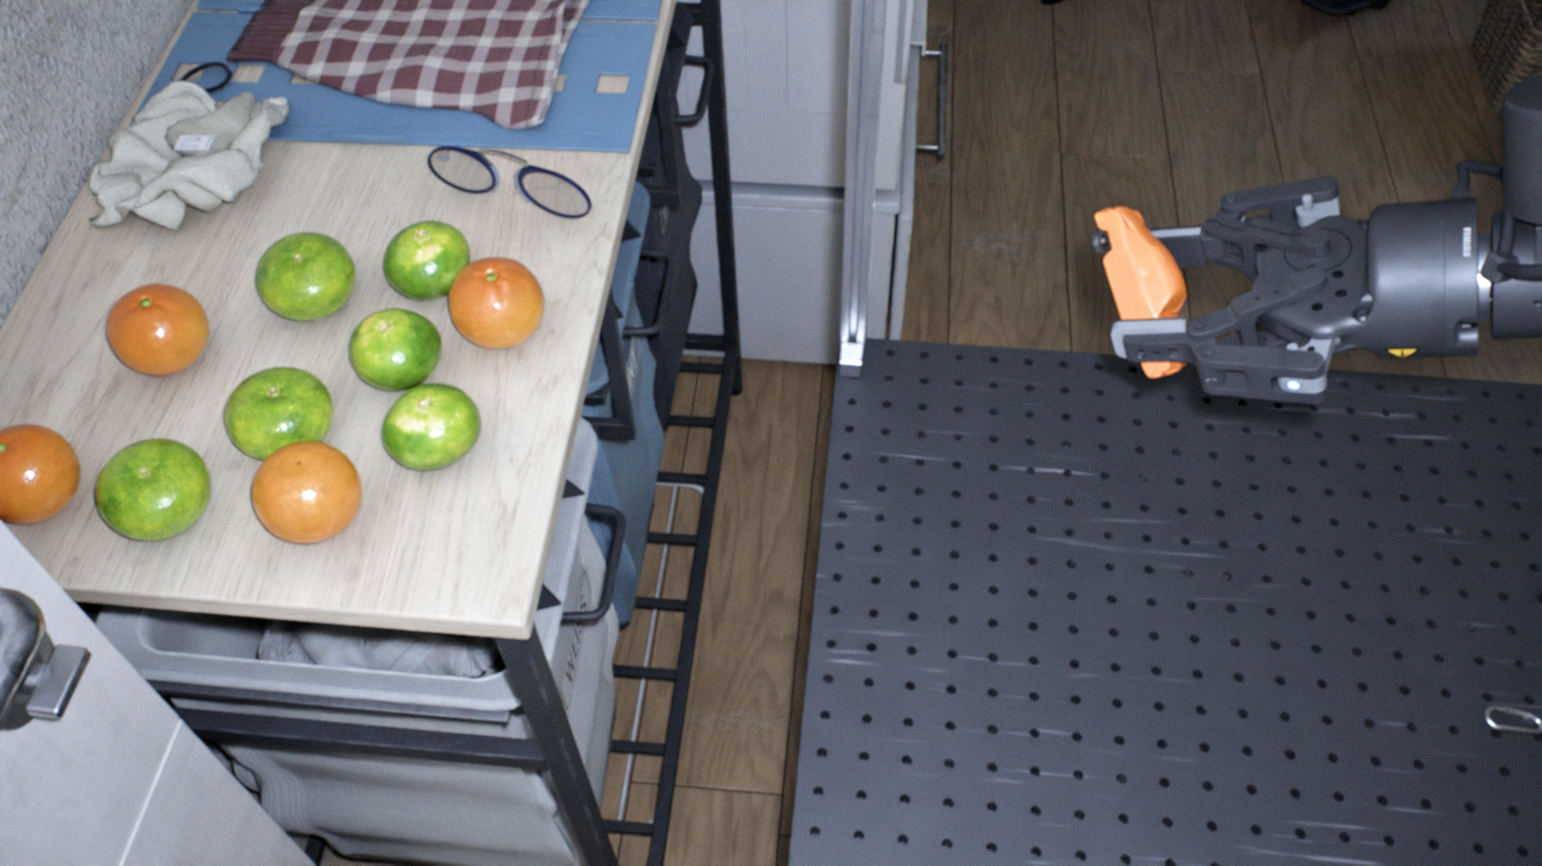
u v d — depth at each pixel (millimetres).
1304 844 760
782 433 1944
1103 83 2410
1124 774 788
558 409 838
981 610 857
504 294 831
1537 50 2201
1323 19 2516
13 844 665
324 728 939
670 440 1940
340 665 1063
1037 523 897
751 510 1863
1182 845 762
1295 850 758
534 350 868
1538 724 793
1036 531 893
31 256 942
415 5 1079
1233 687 821
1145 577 870
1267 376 614
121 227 946
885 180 1694
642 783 1625
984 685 825
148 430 834
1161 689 821
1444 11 2527
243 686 937
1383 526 889
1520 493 903
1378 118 2341
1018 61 2452
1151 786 783
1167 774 788
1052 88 2404
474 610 752
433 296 878
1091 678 827
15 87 910
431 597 757
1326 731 802
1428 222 595
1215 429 941
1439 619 846
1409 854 755
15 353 876
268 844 963
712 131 1573
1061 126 2341
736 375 1948
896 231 1778
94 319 893
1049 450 933
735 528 1846
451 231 882
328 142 997
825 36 1521
